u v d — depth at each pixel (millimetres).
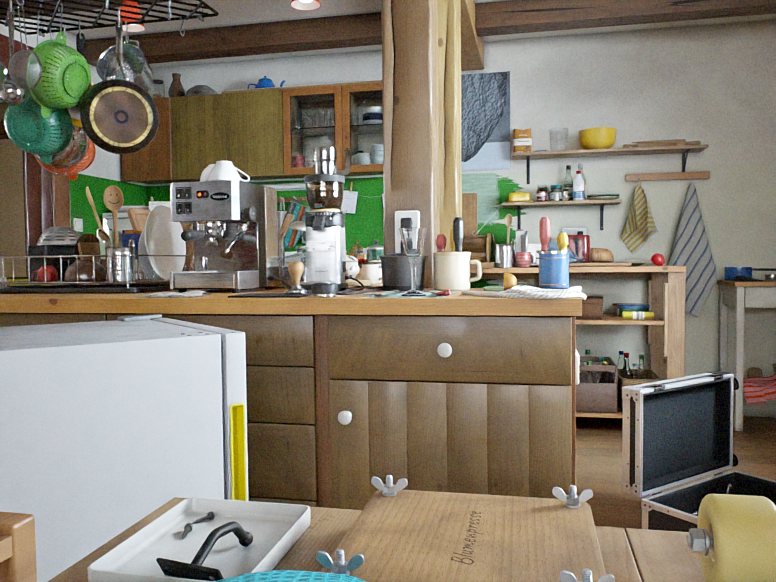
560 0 3662
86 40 4279
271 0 3685
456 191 2898
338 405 1728
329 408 1755
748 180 4137
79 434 1147
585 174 4339
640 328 4309
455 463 1671
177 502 656
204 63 4836
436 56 2309
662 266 3673
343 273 2132
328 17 3939
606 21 3671
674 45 4192
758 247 4142
